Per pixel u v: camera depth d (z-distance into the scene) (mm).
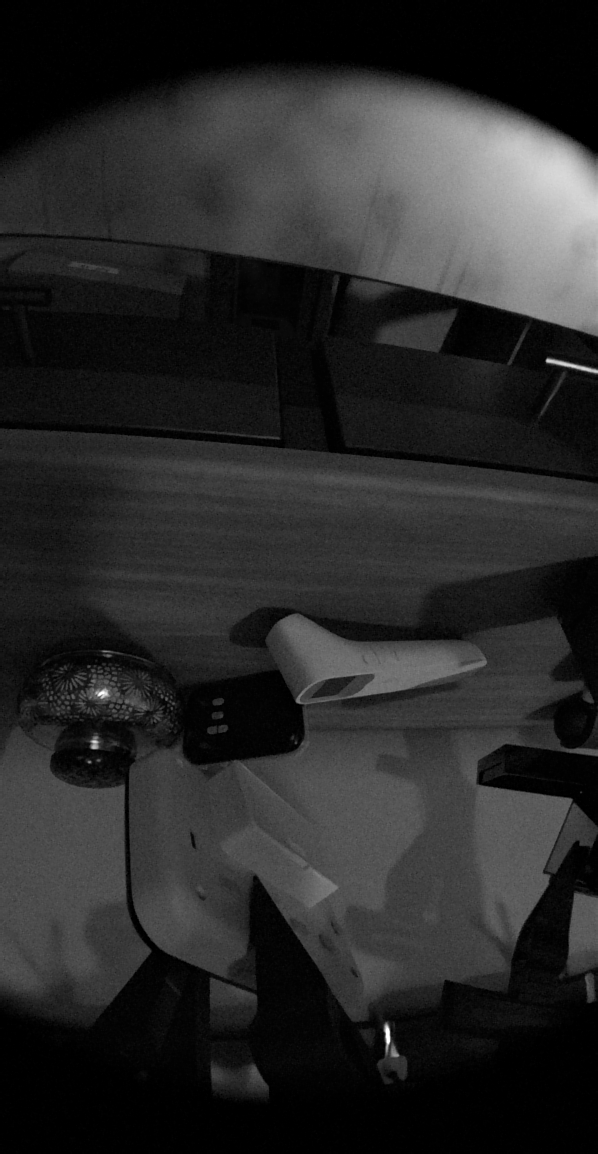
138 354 237
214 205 151
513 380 289
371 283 637
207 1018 129
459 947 353
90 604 255
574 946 358
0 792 376
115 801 389
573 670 365
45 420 192
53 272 470
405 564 241
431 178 146
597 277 173
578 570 254
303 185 147
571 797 299
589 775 243
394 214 156
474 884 387
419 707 405
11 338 233
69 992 295
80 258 509
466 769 454
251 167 142
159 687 293
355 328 700
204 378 230
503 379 287
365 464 201
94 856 359
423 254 168
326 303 569
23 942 310
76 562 226
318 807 412
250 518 208
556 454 238
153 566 232
